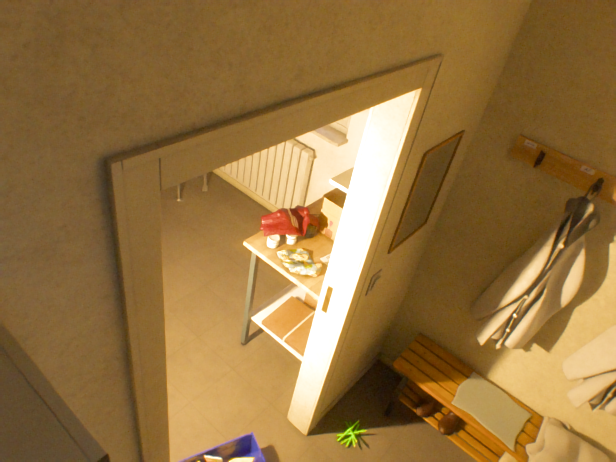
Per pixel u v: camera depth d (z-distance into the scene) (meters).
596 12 1.648
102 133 0.648
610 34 1.648
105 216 0.729
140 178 0.723
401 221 1.910
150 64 0.649
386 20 1.056
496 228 2.227
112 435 1.080
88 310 0.808
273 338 3.130
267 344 3.084
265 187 3.964
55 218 0.661
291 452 2.557
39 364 0.784
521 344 2.235
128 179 0.706
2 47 0.499
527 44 1.830
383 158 1.552
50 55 0.541
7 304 0.674
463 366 2.643
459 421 2.687
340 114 1.086
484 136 2.087
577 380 2.270
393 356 3.053
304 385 2.437
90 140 0.639
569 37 1.731
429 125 1.615
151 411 1.131
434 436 2.775
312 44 0.899
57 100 0.575
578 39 1.715
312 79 0.957
